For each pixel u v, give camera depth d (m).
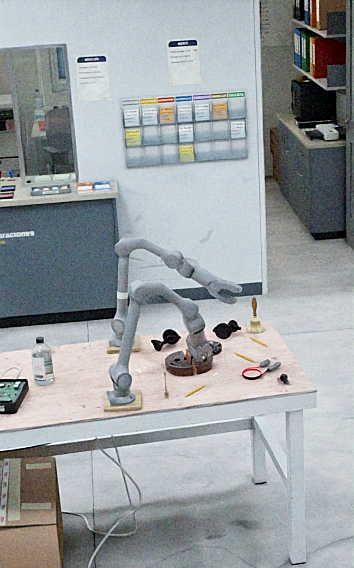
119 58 6.714
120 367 4.011
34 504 4.293
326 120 8.997
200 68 6.783
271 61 10.097
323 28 8.174
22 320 7.070
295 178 8.837
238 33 6.725
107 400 4.079
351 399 5.783
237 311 7.114
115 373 4.013
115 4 6.593
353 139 7.854
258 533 4.619
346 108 7.960
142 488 5.032
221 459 5.248
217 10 6.663
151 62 6.741
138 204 7.068
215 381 4.220
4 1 6.527
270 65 10.110
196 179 7.043
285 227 8.846
